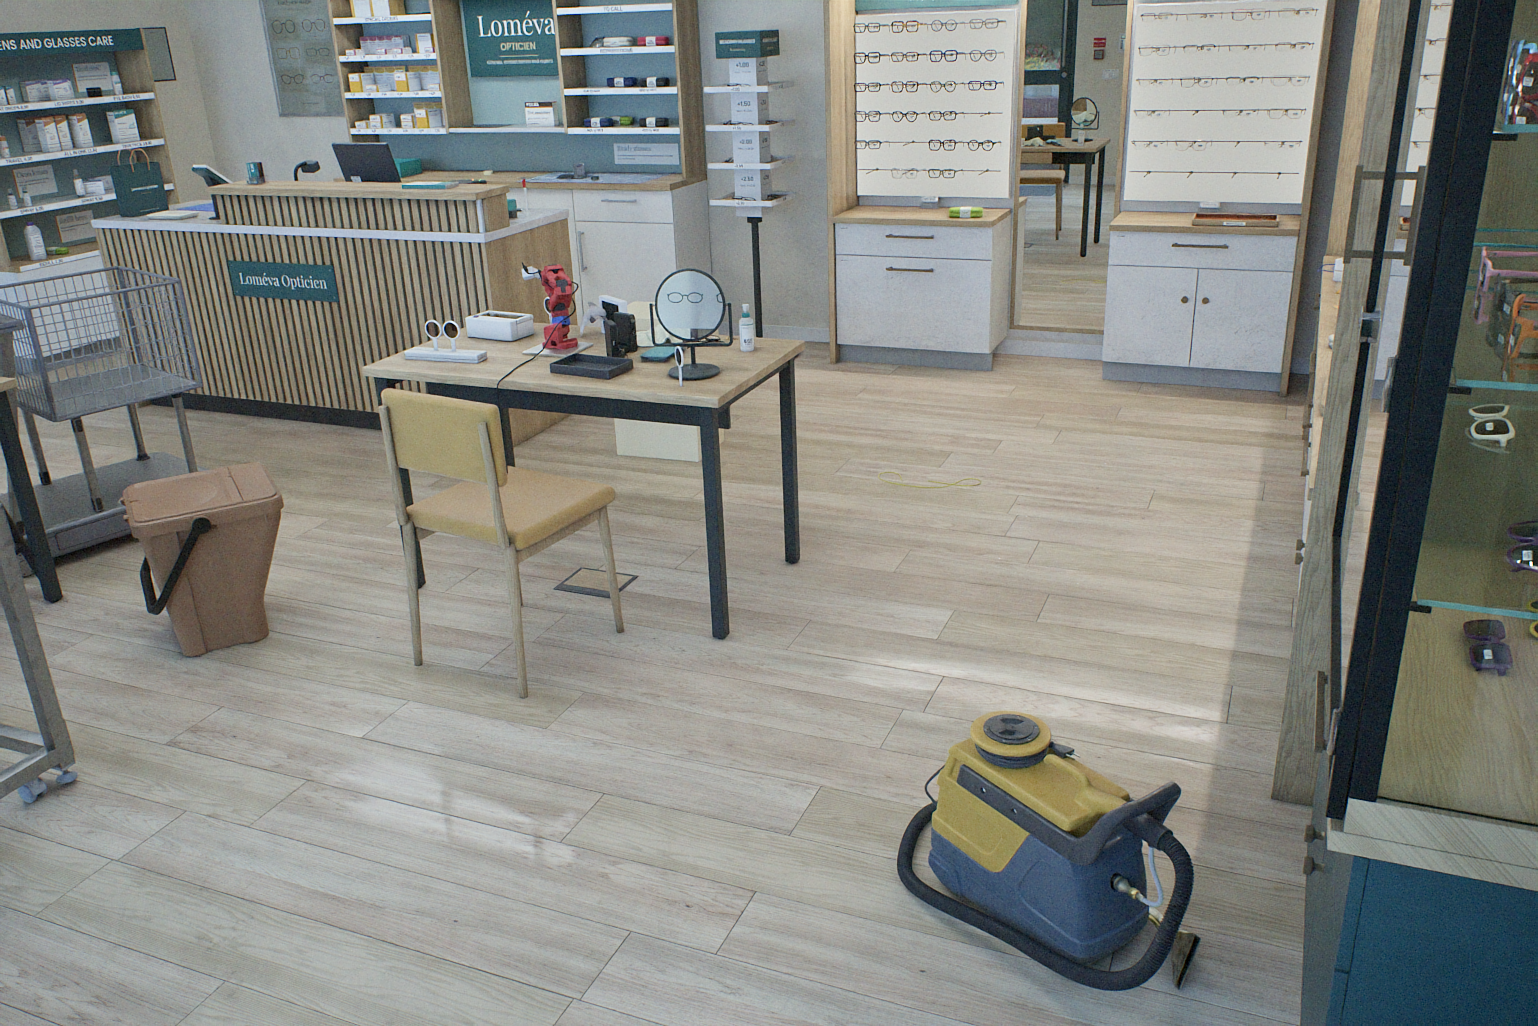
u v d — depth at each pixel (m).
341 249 5.351
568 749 3.160
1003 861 2.412
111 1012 2.370
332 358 5.612
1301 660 2.708
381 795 3.003
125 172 5.827
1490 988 1.533
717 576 3.597
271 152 7.937
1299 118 5.549
